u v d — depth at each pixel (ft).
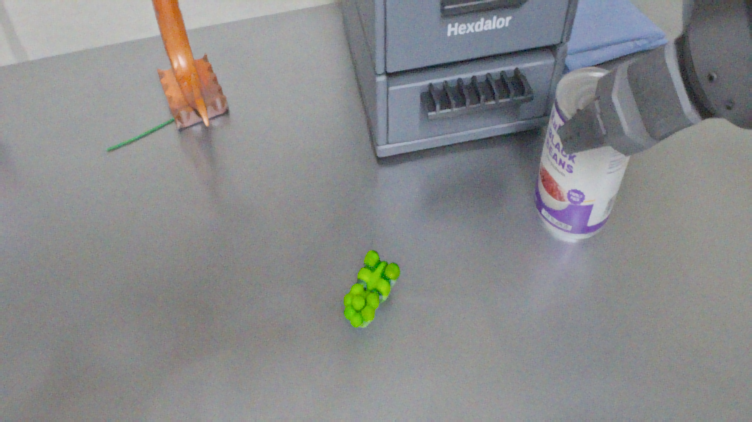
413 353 1.643
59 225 1.916
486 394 1.573
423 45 1.804
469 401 1.562
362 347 1.654
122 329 1.692
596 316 1.712
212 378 1.603
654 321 1.701
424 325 1.695
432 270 1.806
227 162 2.080
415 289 1.766
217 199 1.979
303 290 1.766
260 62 2.411
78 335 1.681
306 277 1.793
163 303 1.742
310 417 1.538
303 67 2.393
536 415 1.540
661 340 1.666
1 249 1.859
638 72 1.381
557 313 1.718
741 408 1.547
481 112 2.027
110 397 1.572
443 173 2.046
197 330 1.689
